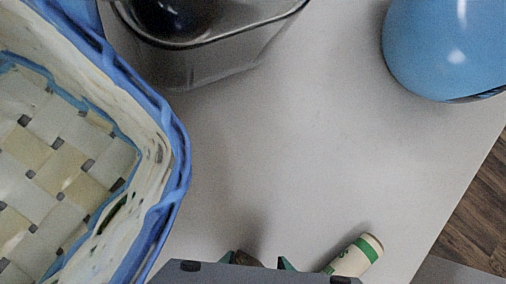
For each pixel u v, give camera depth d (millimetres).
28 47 179
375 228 265
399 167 273
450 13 218
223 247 242
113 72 130
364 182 266
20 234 214
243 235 245
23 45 178
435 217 276
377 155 270
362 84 272
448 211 279
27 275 212
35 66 201
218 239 241
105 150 227
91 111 221
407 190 273
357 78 271
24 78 218
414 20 227
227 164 246
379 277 263
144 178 175
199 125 244
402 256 268
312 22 267
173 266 99
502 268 1332
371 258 242
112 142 228
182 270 96
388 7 261
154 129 164
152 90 132
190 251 237
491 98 295
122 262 135
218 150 246
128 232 157
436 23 219
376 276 262
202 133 244
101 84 156
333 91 267
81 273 161
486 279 501
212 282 89
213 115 247
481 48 220
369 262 242
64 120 223
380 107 274
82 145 225
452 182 281
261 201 249
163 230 131
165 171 156
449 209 279
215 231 241
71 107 223
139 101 138
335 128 265
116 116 196
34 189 219
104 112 208
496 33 223
